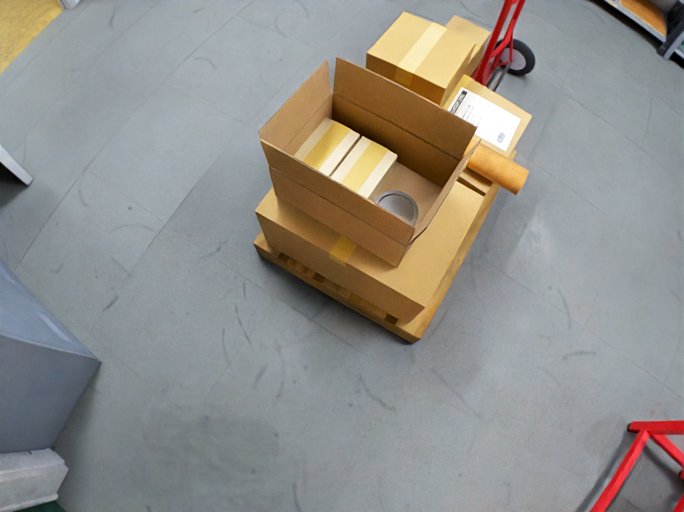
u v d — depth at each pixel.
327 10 1.895
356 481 1.354
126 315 1.478
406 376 1.454
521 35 1.906
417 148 1.103
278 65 1.785
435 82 1.116
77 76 1.781
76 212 1.581
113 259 1.533
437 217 1.181
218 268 1.535
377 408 1.423
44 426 1.212
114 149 1.660
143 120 1.700
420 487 1.351
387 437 1.397
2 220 1.565
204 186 1.618
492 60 1.839
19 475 1.004
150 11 1.903
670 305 1.543
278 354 1.462
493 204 1.631
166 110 1.714
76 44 1.849
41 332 1.138
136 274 1.520
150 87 1.750
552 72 1.844
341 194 0.918
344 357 1.466
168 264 1.534
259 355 1.459
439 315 1.512
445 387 1.446
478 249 1.580
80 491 1.288
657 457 1.365
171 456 1.352
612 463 1.366
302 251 1.274
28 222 1.565
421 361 1.468
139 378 1.420
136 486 1.313
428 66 1.132
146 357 1.442
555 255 1.584
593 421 1.413
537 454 1.384
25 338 0.981
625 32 2.006
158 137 1.676
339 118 1.183
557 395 1.441
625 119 1.795
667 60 1.976
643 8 1.910
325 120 1.149
